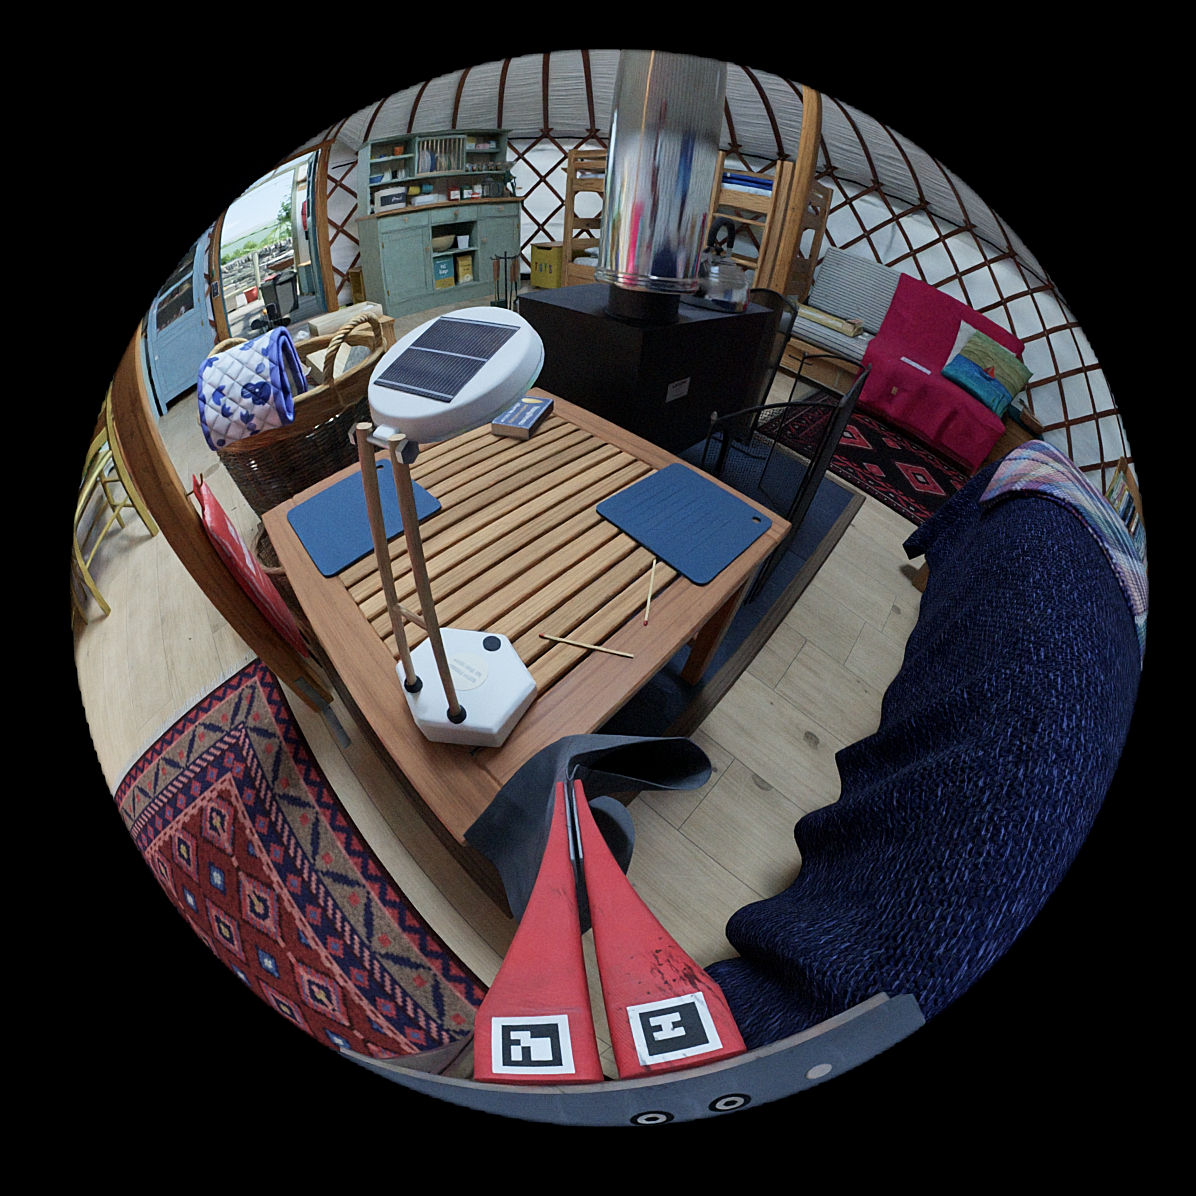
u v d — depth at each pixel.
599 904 0.106
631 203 0.531
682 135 0.420
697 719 0.833
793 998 0.258
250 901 0.472
